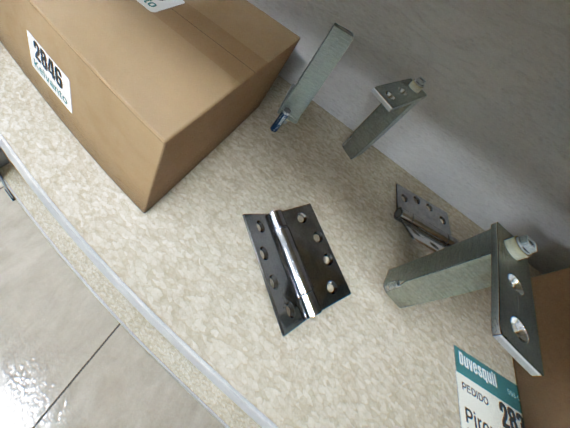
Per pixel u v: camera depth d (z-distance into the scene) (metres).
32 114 0.265
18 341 0.431
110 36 0.211
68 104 0.239
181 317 0.191
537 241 0.358
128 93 0.178
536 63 0.288
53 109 0.274
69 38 0.192
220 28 0.278
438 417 0.188
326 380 0.188
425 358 0.221
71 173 0.241
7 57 0.301
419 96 0.316
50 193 0.221
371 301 0.249
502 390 0.217
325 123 0.437
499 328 0.131
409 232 0.298
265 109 0.410
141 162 0.195
